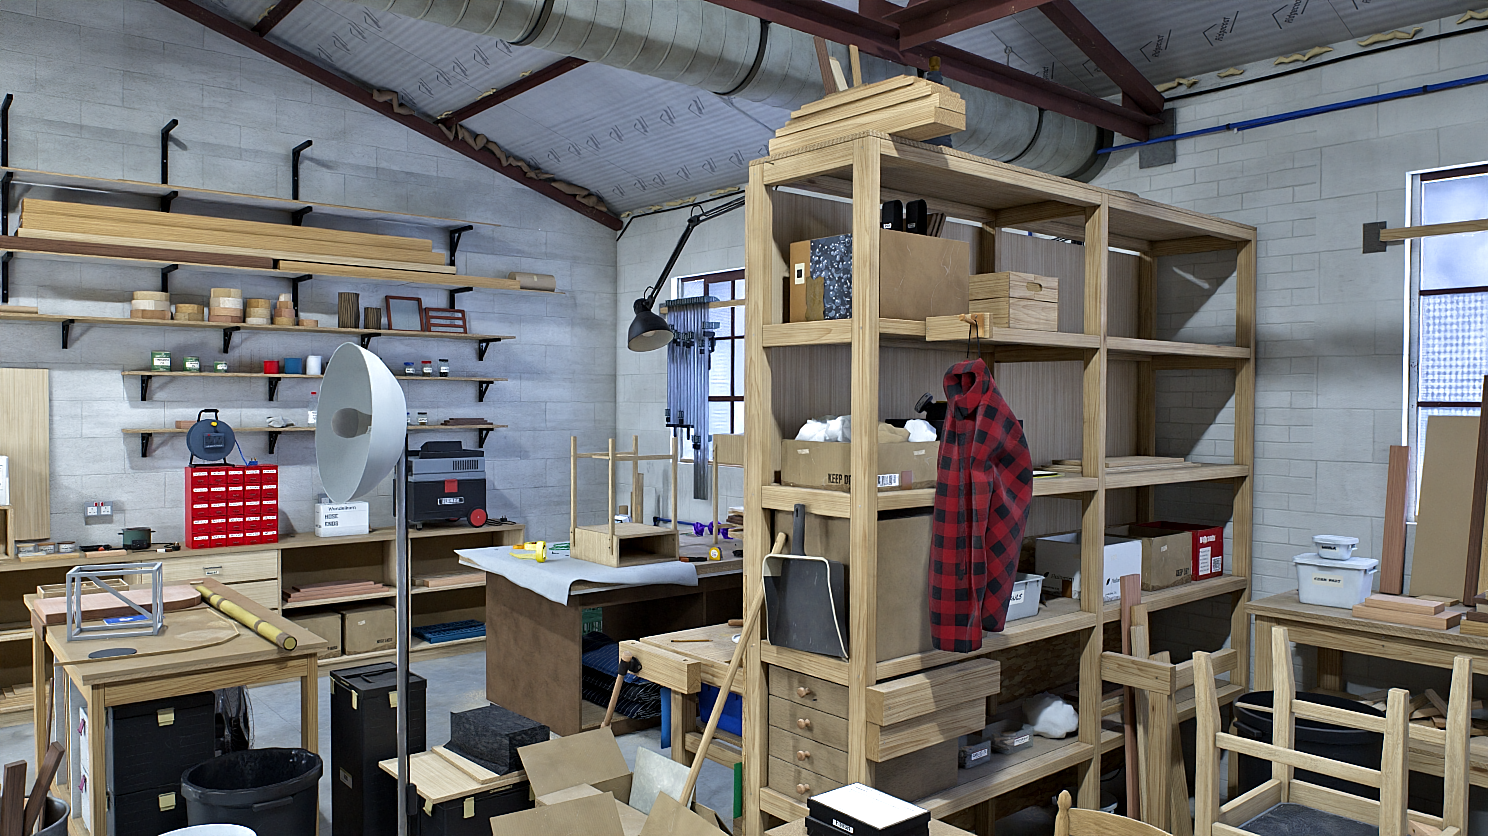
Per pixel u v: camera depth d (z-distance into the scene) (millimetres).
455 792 3536
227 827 3259
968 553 2986
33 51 6023
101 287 6276
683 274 7954
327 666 6784
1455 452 4114
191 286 6598
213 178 6667
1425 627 3549
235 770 3682
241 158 6772
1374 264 4296
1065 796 2439
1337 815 2435
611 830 2967
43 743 4734
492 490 7976
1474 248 4105
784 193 3516
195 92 6587
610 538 5669
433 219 7302
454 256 7707
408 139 7493
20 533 6020
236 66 6739
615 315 8662
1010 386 4355
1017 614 3710
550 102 6849
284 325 6647
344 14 6313
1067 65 5043
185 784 3382
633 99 6519
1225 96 4765
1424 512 4145
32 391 6045
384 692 3889
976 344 4092
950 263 3303
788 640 3282
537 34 3314
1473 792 4038
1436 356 4212
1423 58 4146
